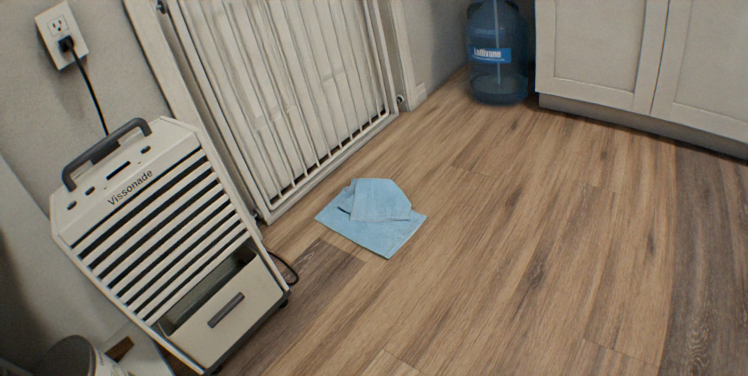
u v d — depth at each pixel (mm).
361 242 935
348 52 1257
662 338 518
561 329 615
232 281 656
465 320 694
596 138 1072
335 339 723
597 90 1031
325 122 1264
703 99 776
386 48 1280
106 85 579
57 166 534
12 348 464
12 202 450
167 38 738
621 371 504
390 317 742
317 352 704
